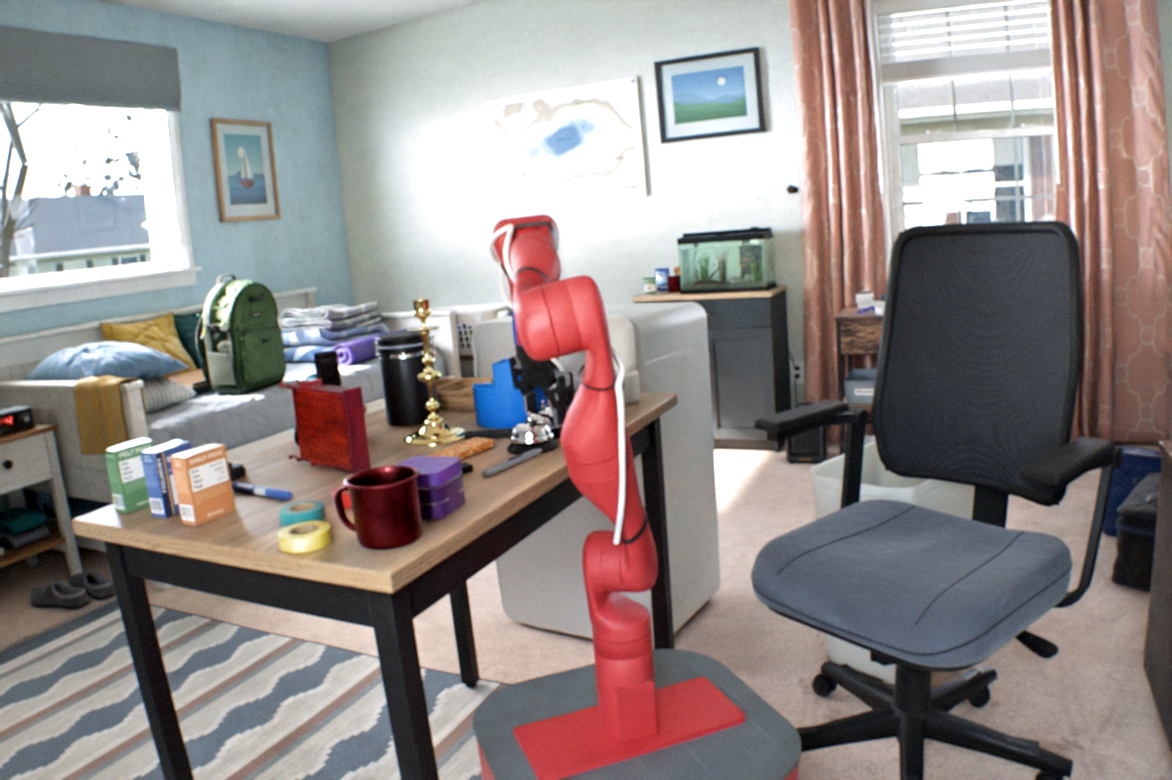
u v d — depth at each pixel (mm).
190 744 1831
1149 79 3119
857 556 1500
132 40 3746
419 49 4744
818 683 1857
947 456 1646
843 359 3921
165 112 3951
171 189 4017
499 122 4585
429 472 1050
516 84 4523
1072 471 1177
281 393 3412
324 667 2192
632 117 4253
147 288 3881
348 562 928
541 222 1272
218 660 2255
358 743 1822
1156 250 3242
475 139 4697
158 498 1133
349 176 5129
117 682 2137
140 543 1087
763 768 1172
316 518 1074
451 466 1075
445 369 4524
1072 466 1181
